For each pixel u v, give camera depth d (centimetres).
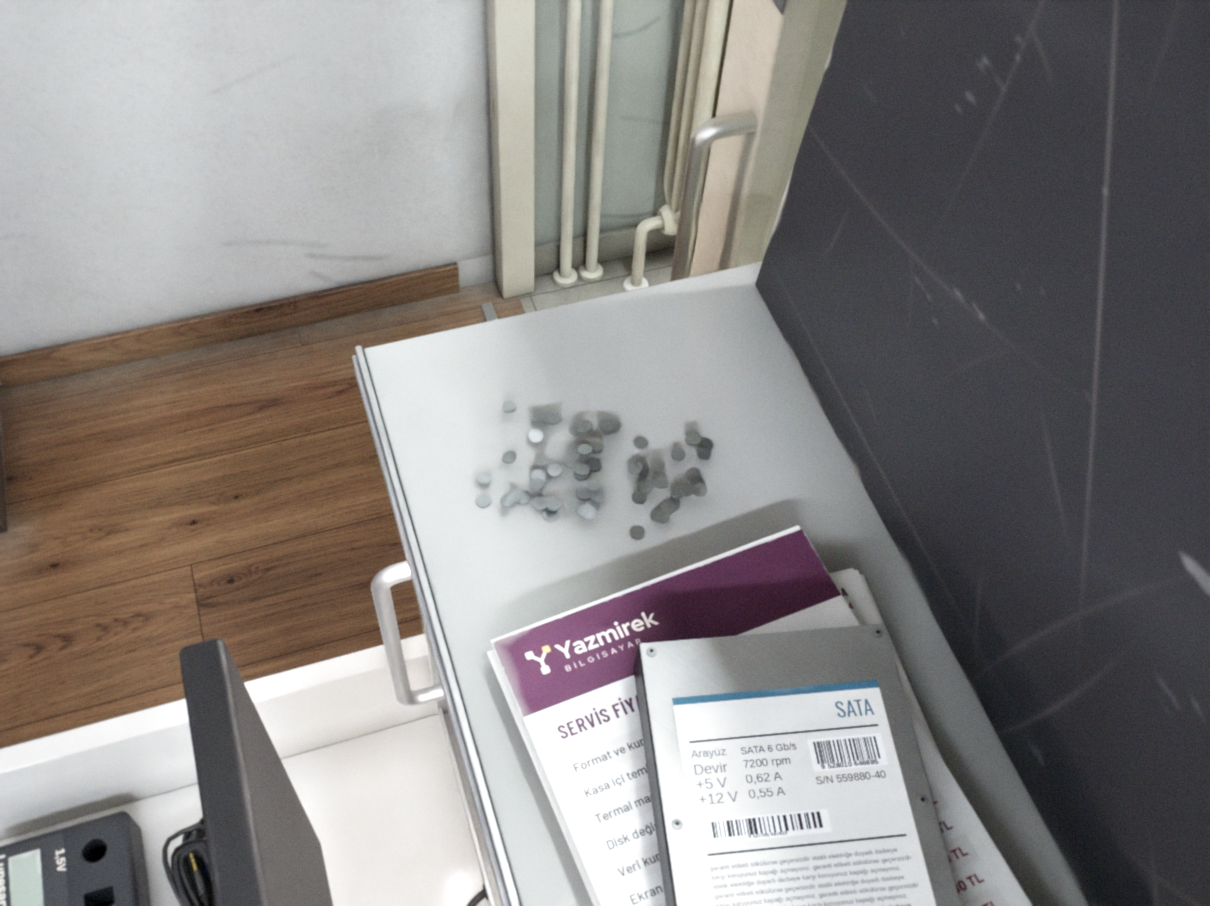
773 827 43.7
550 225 214.9
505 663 49.7
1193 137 35.0
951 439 49.8
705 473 58.0
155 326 203.0
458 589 53.8
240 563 185.9
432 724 97.2
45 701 171.8
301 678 87.2
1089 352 40.9
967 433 48.7
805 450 59.0
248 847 52.4
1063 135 40.2
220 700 56.2
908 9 47.0
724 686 46.8
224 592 182.9
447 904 89.3
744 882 42.5
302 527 190.0
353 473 196.2
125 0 156.2
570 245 214.9
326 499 193.2
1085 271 40.4
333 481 195.2
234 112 175.1
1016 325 44.4
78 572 183.8
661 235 224.7
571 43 179.6
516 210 202.1
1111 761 43.9
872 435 56.0
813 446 59.2
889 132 49.9
